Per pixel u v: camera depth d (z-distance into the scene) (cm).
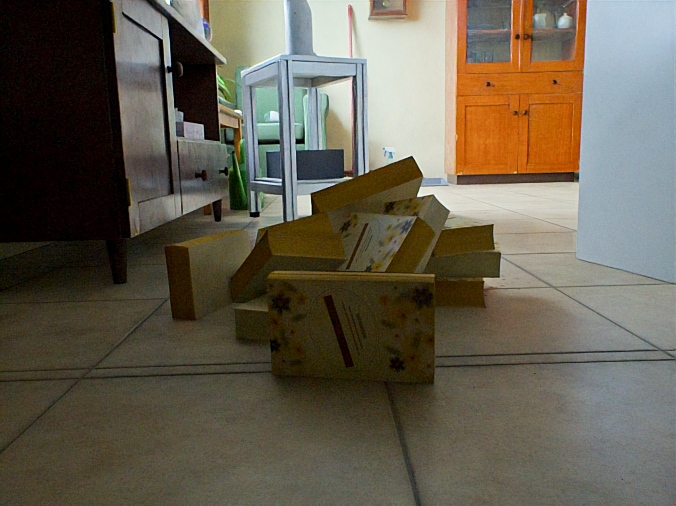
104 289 108.4
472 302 89.6
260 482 43.2
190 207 156.1
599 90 116.2
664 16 99.6
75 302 99.1
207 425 52.6
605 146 115.5
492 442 48.3
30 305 97.9
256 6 415.1
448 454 46.5
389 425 51.7
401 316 59.9
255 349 72.8
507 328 78.8
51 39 101.9
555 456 45.9
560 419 52.1
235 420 53.4
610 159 114.3
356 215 89.2
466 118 394.4
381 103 428.2
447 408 54.8
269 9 415.6
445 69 421.6
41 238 107.5
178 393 59.9
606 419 51.9
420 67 424.7
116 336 79.6
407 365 60.7
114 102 104.1
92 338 79.0
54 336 80.4
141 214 114.7
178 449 48.4
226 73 422.0
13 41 101.8
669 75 99.2
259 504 40.5
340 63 193.5
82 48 102.3
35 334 81.5
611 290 98.2
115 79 103.5
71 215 107.0
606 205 116.2
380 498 40.9
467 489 41.7
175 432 51.4
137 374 65.4
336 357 62.3
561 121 396.3
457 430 50.5
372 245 80.8
